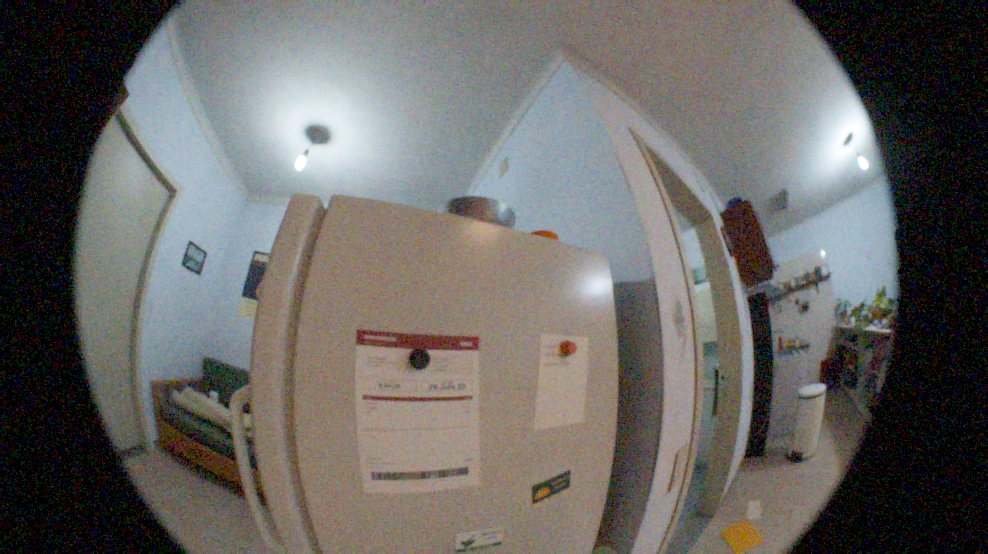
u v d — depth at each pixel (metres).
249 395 0.154
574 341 0.345
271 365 0.177
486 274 0.319
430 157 1.550
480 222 0.341
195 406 0.550
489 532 0.195
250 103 0.733
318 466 0.160
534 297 0.339
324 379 0.201
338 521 0.135
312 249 0.245
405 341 0.252
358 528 0.141
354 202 0.273
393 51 0.754
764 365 0.914
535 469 0.256
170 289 0.647
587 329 0.364
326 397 0.196
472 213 0.406
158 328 0.476
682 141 1.106
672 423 0.319
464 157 1.558
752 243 1.044
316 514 0.127
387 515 0.165
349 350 0.223
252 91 0.660
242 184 1.440
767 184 1.073
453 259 0.306
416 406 0.233
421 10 0.557
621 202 0.505
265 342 0.181
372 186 1.831
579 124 0.673
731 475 0.530
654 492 0.254
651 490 0.253
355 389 0.212
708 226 1.049
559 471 0.267
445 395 0.249
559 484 0.258
